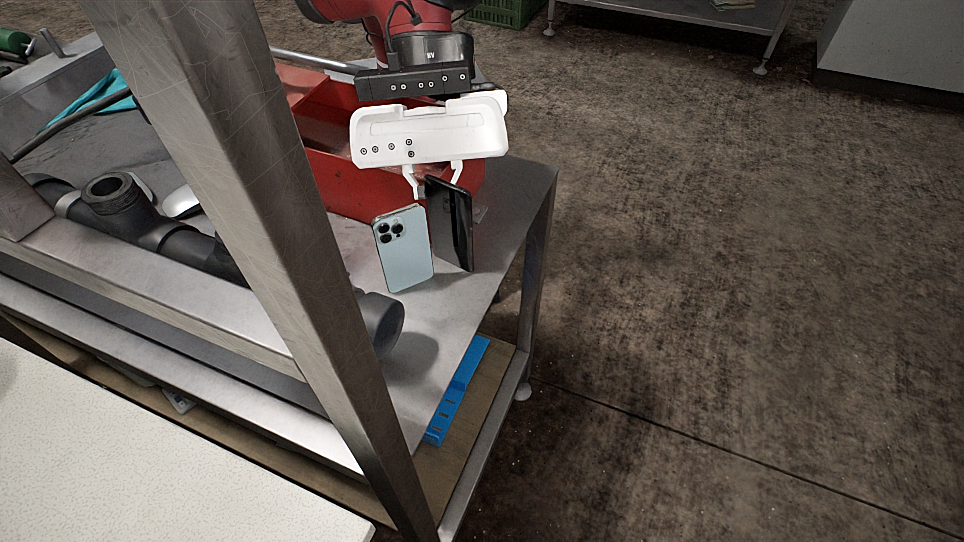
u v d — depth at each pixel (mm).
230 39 179
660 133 2430
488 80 2762
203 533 497
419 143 621
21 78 409
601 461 1420
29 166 907
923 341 1664
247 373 633
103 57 448
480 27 3179
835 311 1745
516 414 1512
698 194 2143
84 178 884
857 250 1928
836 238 1970
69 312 704
